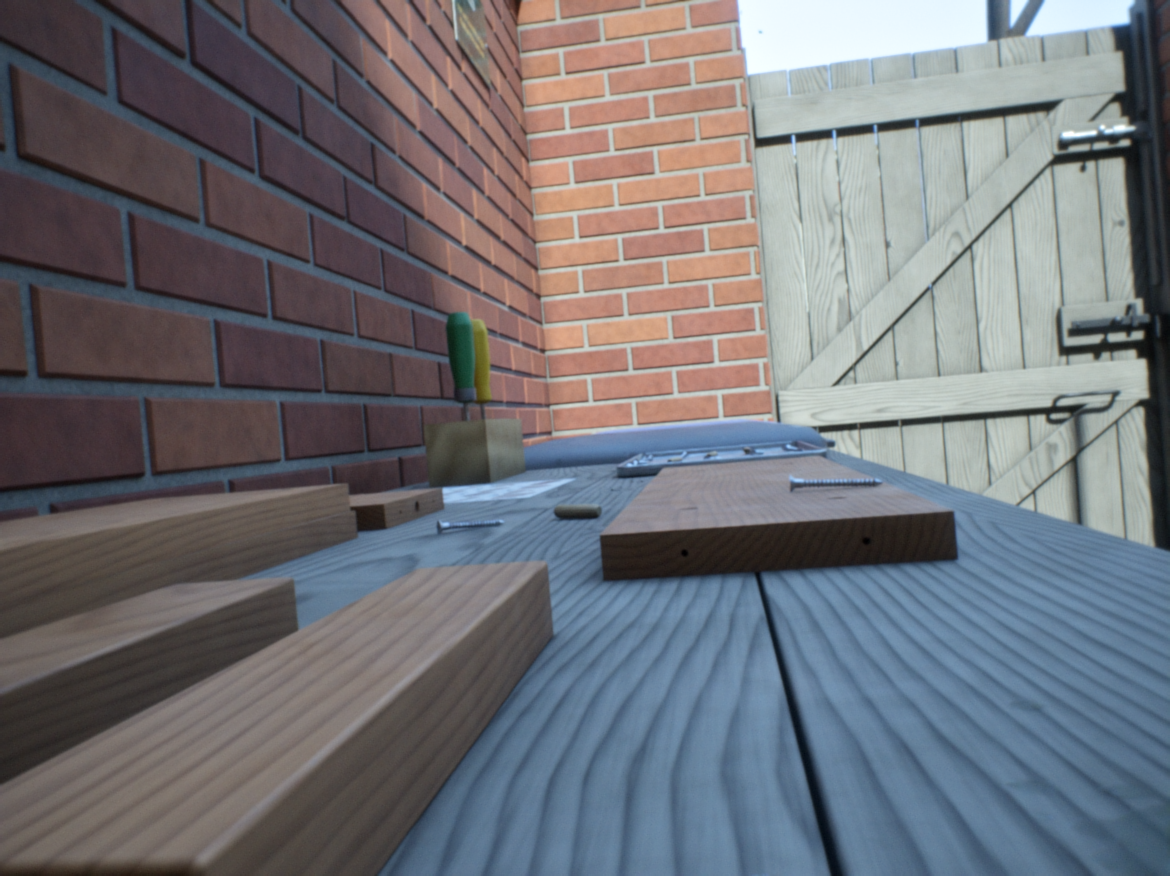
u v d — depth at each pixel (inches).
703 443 50.20
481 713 6.59
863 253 95.76
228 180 32.38
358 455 42.39
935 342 95.55
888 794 5.00
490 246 71.73
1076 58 91.64
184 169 29.61
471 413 62.17
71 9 24.86
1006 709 6.17
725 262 89.52
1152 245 90.21
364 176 45.80
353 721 4.51
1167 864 4.04
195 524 14.93
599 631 9.53
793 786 5.21
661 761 5.77
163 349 27.69
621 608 10.61
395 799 4.85
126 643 7.08
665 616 9.98
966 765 5.30
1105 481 93.01
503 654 7.36
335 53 43.69
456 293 60.96
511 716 6.94
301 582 14.88
